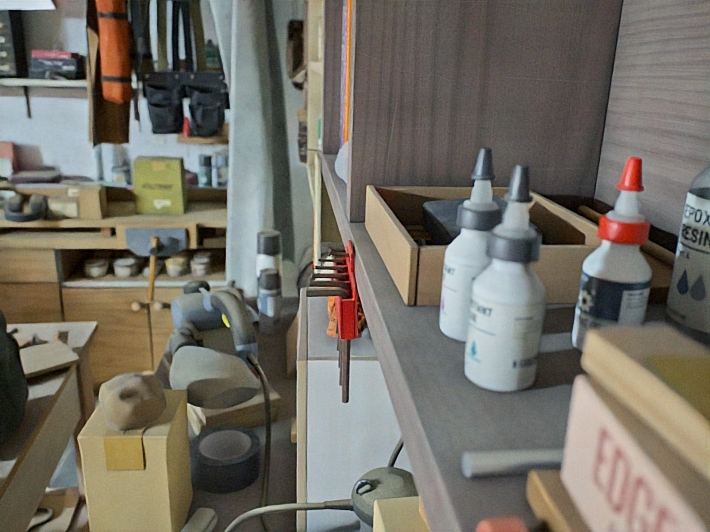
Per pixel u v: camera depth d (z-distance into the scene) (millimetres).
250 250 2320
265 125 2220
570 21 568
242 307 1051
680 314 362
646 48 532
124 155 3165
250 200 2275
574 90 588
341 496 854
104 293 2716
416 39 559
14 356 1129
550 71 580
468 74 573
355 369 796
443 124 585
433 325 375
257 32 2132
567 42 574
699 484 154
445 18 556
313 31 1661
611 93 589
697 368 180
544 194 616
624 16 566
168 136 3159
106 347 2792
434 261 395
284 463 1030
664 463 162
